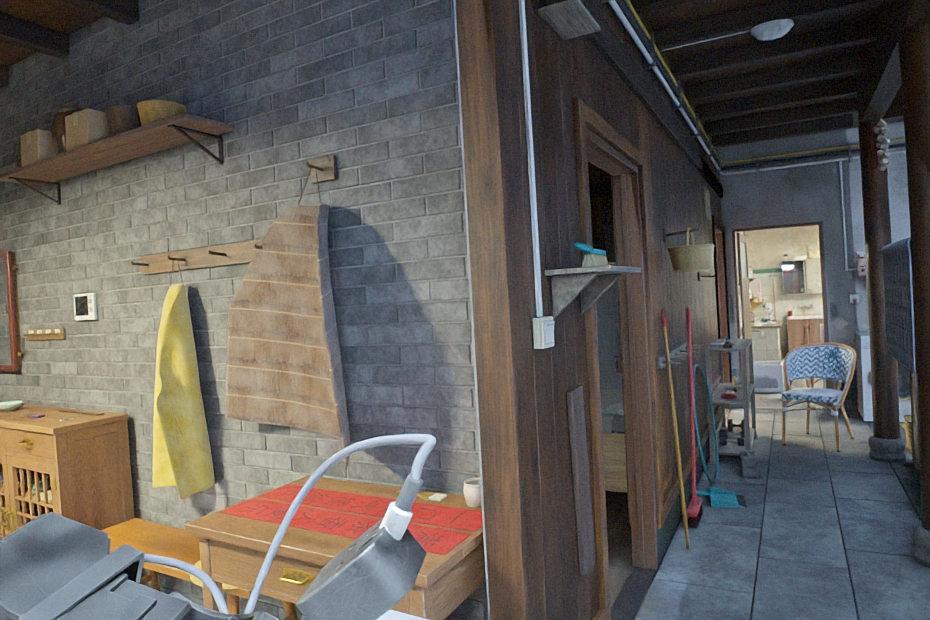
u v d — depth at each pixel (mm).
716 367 5663
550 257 1839
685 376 4007
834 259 6295
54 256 3311
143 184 2884
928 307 2776
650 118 3363
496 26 1569
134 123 2608
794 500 3815
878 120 4441
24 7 2856
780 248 9893
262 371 2438
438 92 2073
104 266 3067
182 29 2715
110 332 3060
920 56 2747
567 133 2039
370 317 2246
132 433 2999
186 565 327
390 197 2186
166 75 2778
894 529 3253
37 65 3343
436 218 2095
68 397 3282
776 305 9927
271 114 2457
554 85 1947
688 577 2893
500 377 1575
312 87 2347
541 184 1804
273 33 2439
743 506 3767
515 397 1565
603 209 6246
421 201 2122
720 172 6567
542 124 1830
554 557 1758
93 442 2812
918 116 2768
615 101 2660
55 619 261
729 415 6453
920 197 2781
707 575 2899
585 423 2065
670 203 3797
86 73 3100
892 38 3071
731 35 3435
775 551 3106
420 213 2126
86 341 3173
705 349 4730
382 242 2214
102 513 2830
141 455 2970
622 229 3019
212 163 2642
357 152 2250
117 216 3005
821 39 3662
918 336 2834
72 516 2703
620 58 2659
